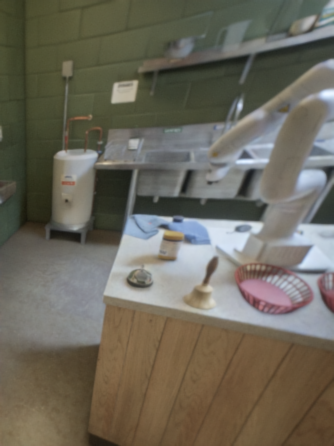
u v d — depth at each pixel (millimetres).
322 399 900
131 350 1091
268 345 880
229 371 970
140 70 2574
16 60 3028
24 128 3475
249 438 1066
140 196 3324
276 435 1017
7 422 1603
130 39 2761
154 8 2623
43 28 2988
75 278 2778
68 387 1765
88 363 1909
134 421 1269
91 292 2570
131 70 2850
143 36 2720
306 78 916
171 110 2867
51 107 3273
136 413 1240
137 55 2789
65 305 2437
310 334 808
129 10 2688
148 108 2927
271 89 2577
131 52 2796
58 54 3028
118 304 995
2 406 1685
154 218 1467
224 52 2350
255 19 2455
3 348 2065
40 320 2295
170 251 1141
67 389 1754
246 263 1078
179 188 2629
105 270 2866
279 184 924
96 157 3075
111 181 3374
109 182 3388
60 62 3051
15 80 3074
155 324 995
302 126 861
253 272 1049
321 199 2313
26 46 3114
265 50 2501
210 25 2546
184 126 2870
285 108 961
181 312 915
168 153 2932
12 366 1924
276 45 2252
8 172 3309
